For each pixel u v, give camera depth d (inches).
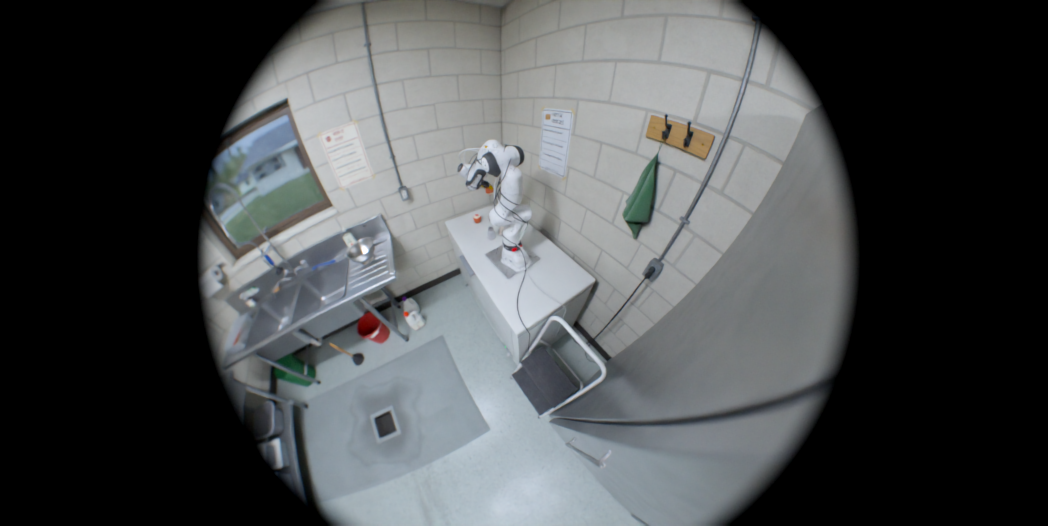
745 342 5.60
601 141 32.53
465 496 28.89
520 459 38.33
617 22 16.64
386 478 27.52
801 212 4.97
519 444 41.59
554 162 45.86
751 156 13.44
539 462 37.77
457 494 28.98
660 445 5.49
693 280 27.49
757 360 4.10
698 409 5.38
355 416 38.53
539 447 41.05
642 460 6.59
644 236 33.72
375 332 54.18
